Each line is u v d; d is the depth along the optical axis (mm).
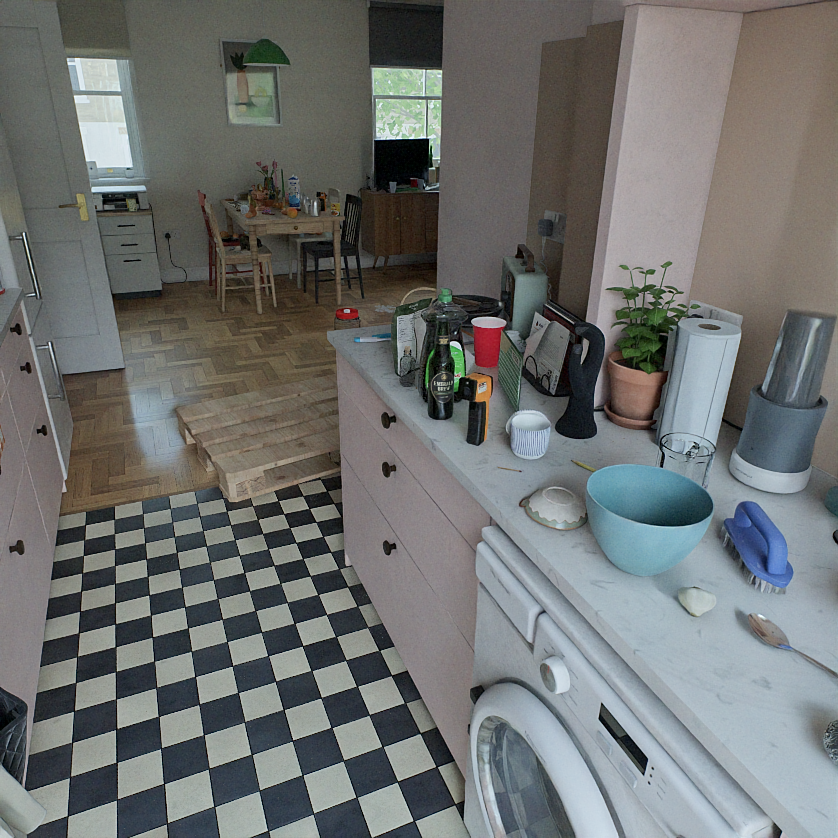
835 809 658
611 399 1475
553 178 2013
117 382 4012
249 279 6467
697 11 1247
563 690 953
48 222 3741
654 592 953
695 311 1505
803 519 1130
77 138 3629
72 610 2194
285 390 3567
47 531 2316
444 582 1509
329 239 6089
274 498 2839
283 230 5201
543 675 978
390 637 2012
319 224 5292
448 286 2832
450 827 1545
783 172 1261
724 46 1300
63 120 3573
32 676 1793
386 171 6374
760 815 704
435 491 1472
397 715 1829
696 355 1241
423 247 6716
